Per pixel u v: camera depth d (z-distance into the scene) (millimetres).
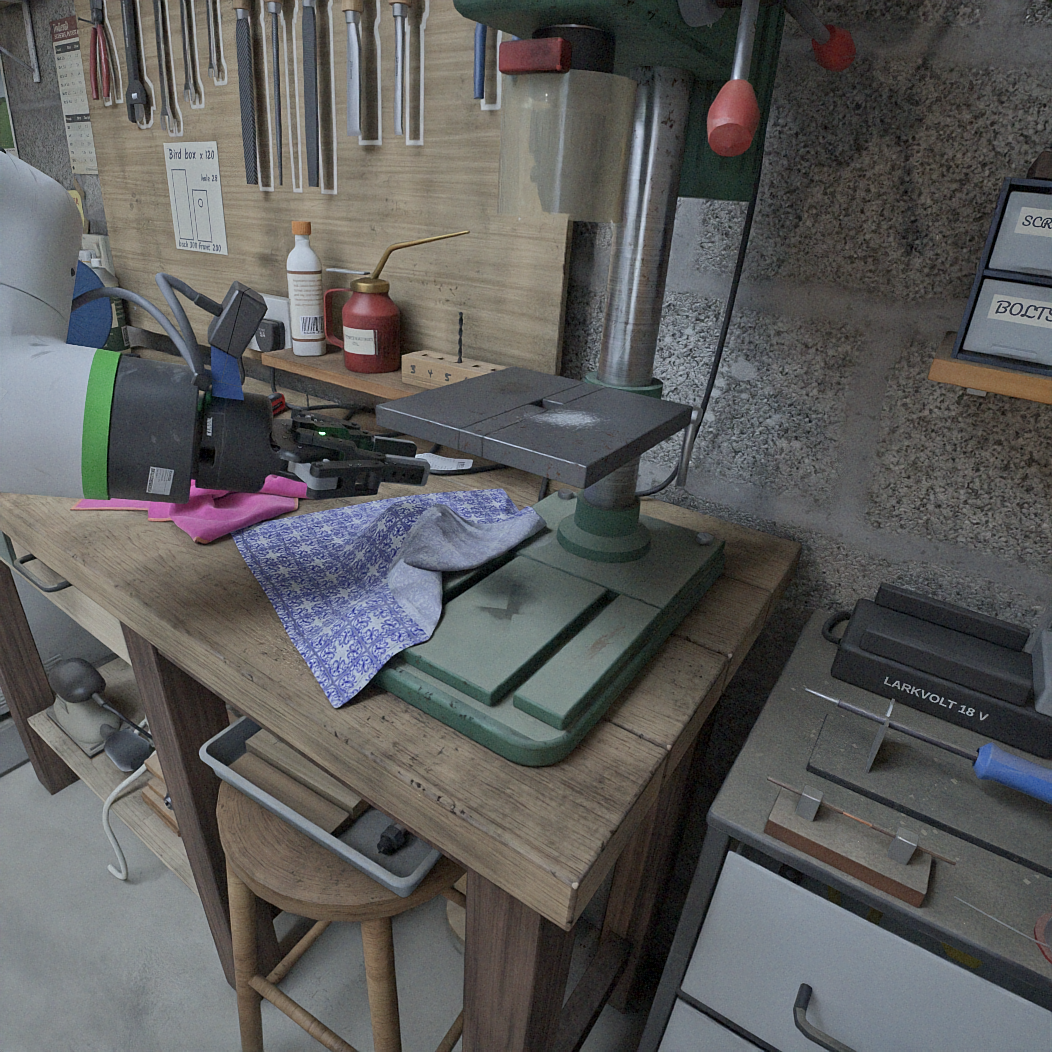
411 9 713
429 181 781
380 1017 661
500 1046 572
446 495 766
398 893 593
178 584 573
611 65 361
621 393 499
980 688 516
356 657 470
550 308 751
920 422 630
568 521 624
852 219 603
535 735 412
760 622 614
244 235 1002
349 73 755
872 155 575
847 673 577
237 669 481
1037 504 595
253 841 640
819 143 595
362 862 586
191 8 900
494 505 752
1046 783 416
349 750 427
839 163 592
